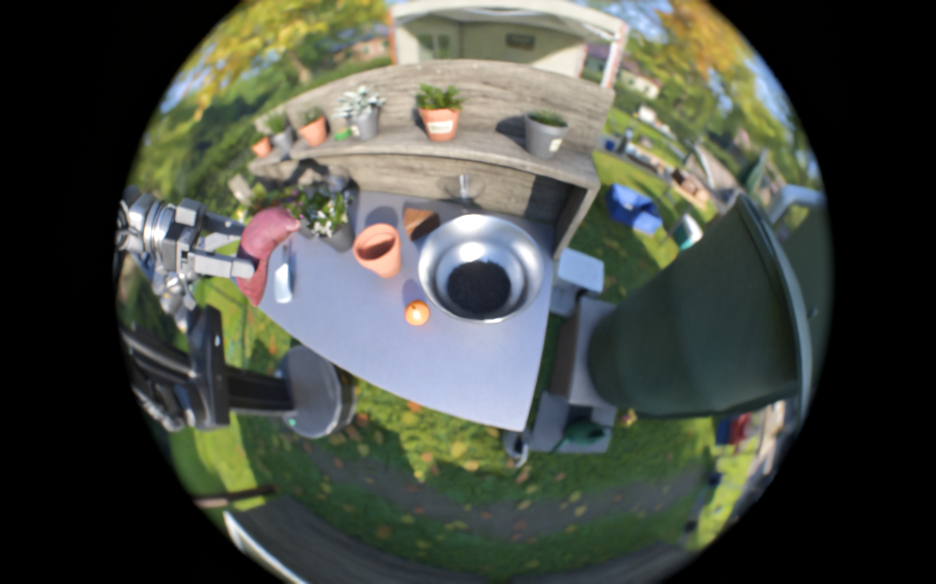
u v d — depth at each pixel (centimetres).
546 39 252.9
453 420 105.5
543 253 59.9
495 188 60.0
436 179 62.5
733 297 19.3
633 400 50.4
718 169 295.7
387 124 47.1
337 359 42.7
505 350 46.2
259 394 55.6
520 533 60.3
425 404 39.5
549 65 315.9
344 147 41.3
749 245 15.3
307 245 59.8
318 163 64.1
